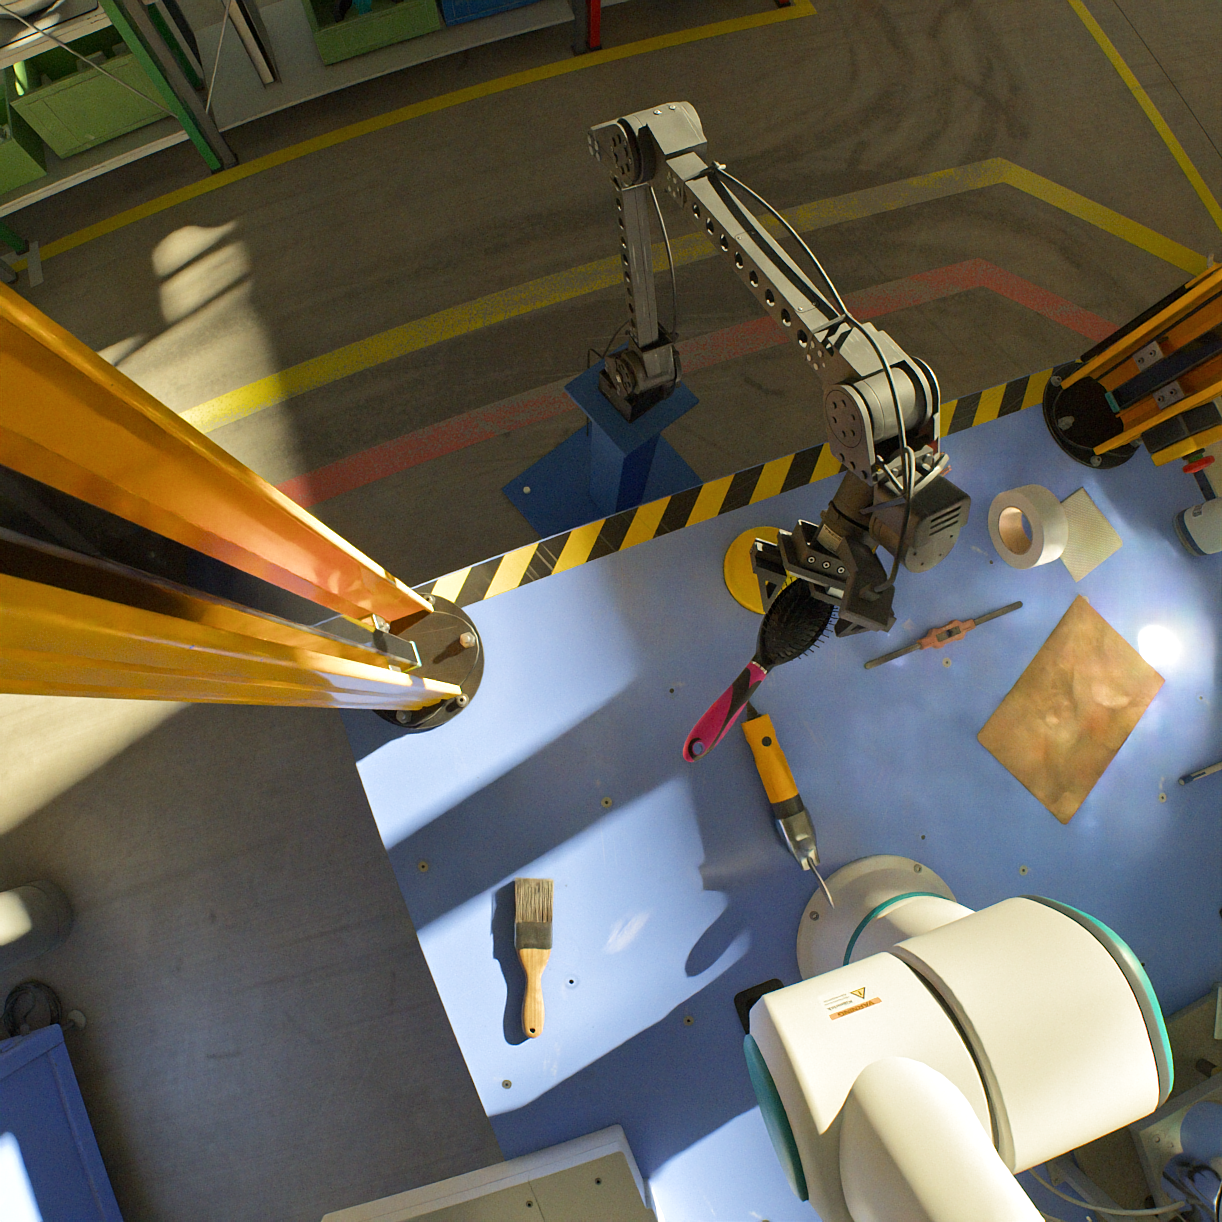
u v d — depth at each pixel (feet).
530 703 2.938
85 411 0.896
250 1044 5.168
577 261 6.235
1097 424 3.072
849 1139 1.504
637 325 3.020
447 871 2.830
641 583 3.013
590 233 6.285
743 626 2.982
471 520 5.844
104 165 5.881
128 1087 5.100
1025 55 6.692
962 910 2.222
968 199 6.363
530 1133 2.649
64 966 5.259
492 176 6.405
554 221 6.310
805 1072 1.647
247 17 5.653
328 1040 5.178
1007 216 6.333
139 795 5.494
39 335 0.704
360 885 5.382
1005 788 2.859
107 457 1.023
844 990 1.876
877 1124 1.477
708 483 3.080
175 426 0.991
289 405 6.030
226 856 5.416
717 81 6.597
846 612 1.575
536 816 2.864
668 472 5.855
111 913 5.335
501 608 3.001
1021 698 2.916
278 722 5.590
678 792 2.876
